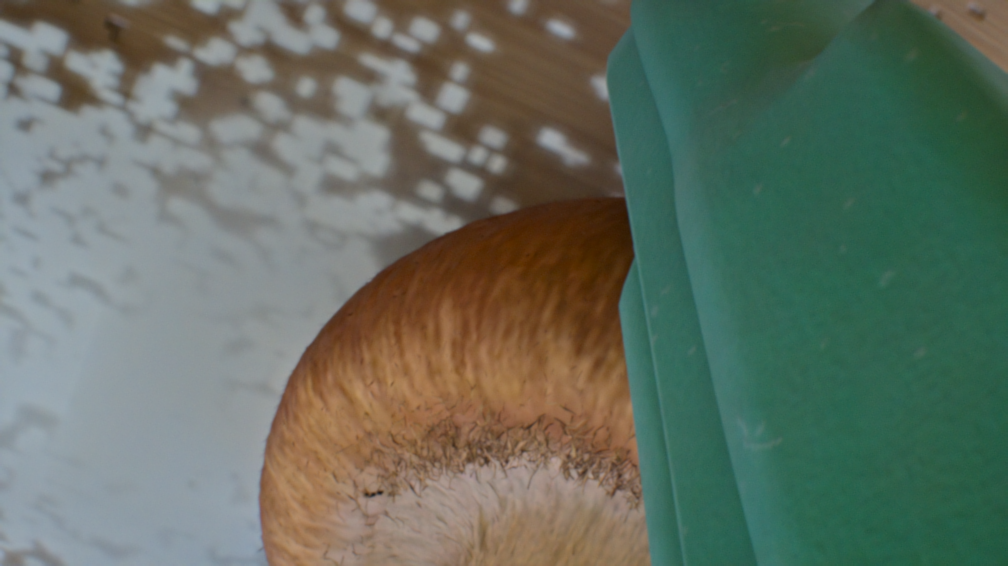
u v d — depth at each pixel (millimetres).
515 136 90
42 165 88
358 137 88
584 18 86
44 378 95
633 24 51
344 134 88
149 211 89
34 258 90
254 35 84
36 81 84
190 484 100
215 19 84
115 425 97
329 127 88
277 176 89
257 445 99
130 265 91
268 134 88
